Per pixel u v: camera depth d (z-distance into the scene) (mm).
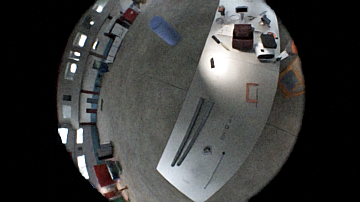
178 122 1113
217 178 694
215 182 690
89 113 10555
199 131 901
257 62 676
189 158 938
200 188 756
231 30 855
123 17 6107
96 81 10526
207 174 770
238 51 803
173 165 1005
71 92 7410
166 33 2066
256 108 647
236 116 749
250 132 641
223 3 936
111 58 7156
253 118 650
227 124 786
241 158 626
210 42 1015
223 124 809
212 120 881
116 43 6926
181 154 1009
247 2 694
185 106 1093
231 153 697
